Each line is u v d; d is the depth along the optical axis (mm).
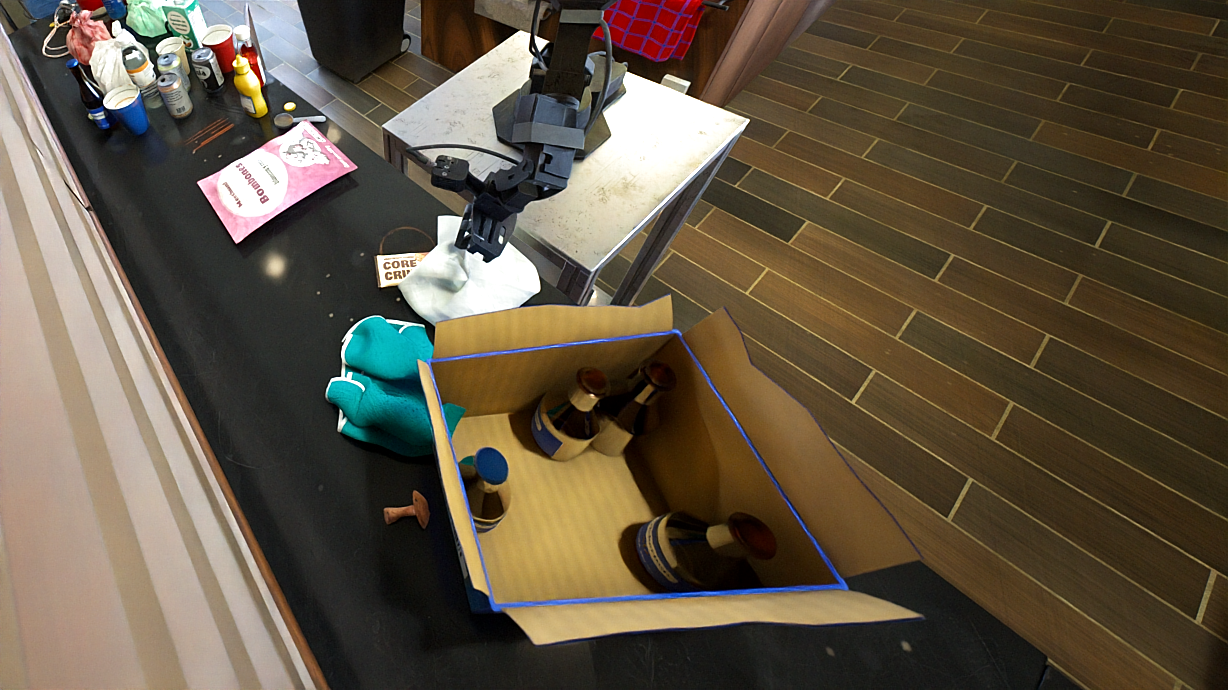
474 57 2378
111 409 377
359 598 586
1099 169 1564
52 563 197
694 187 1031
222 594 361
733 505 469
